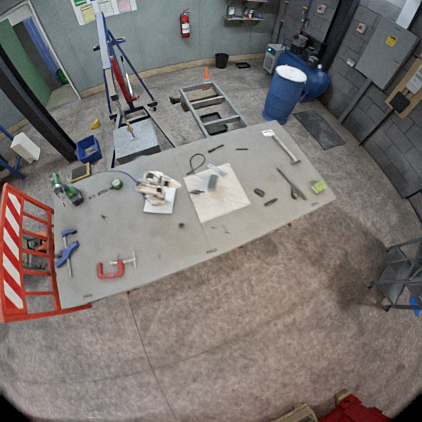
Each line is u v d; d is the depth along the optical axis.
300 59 2.428
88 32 1.965
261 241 1.724
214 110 2.634
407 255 1.595
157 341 1.290
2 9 0.861
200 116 2.488
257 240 1.729
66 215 0.998
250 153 1.243
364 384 0.975
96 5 1.665
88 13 1.711
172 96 2.808
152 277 0.859
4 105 2.044
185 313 1.414
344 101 2.411
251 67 3.394
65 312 1.012
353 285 1.494
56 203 1.034
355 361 1.124
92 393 0.980
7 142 2.424
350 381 1.026
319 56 2.366
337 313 1.378
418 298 0.916
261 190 1.103
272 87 2.113
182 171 1.161
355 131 2.441
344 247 1.685
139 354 1.225
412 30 0.936
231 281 1.549
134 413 0.936
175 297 1.475
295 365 1.181
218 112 2.612
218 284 1.536
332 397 0.971
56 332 1.219
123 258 0.897
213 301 1.467
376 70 1.608
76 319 1.311
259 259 1.643
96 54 2.335
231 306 1.448
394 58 1.301
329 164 2.201
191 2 2.171
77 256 0.885
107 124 2.493
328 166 2.185
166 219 1.007
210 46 3.033
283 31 2.829
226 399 1.054
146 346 1.263
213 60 3.322
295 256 1.653
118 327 1.322
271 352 1.253
